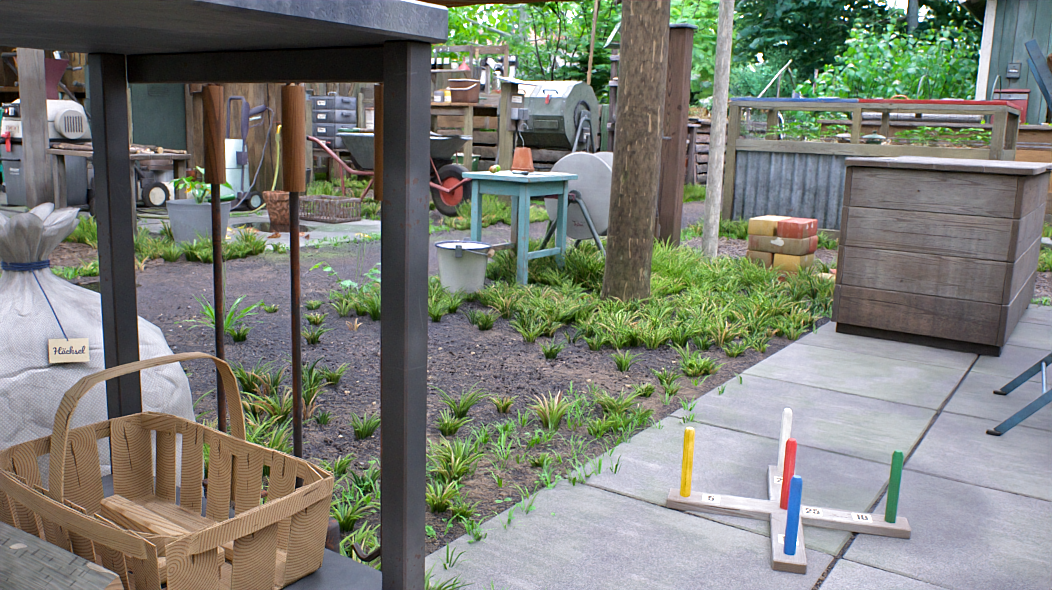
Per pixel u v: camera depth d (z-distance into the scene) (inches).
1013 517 60.06
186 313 115.09
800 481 51.41
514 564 51.48
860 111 204.34
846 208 112.20
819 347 107.37
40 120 184.59
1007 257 102.57
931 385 92.17
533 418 78.07
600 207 147.25
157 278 138.75
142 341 49.58
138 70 38.09
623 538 55.25
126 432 38.27
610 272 123.83
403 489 30.76
